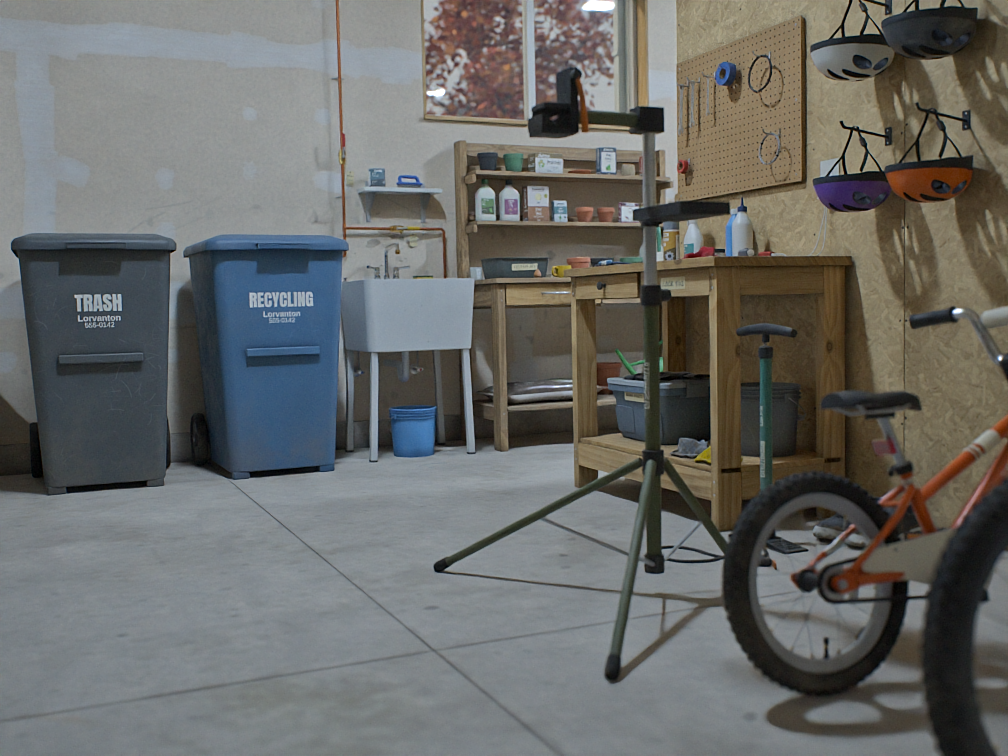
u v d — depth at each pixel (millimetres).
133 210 4992
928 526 2033
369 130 5443
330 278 4608
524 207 5672
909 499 1997
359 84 5409
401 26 5485
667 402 3800
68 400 4220
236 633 2360
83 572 2953
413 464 4861
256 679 2063
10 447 4798
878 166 3167
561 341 5961
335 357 4663
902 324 3252
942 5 2832
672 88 6178
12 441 4827
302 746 1739
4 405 4806
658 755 1674
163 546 3261
